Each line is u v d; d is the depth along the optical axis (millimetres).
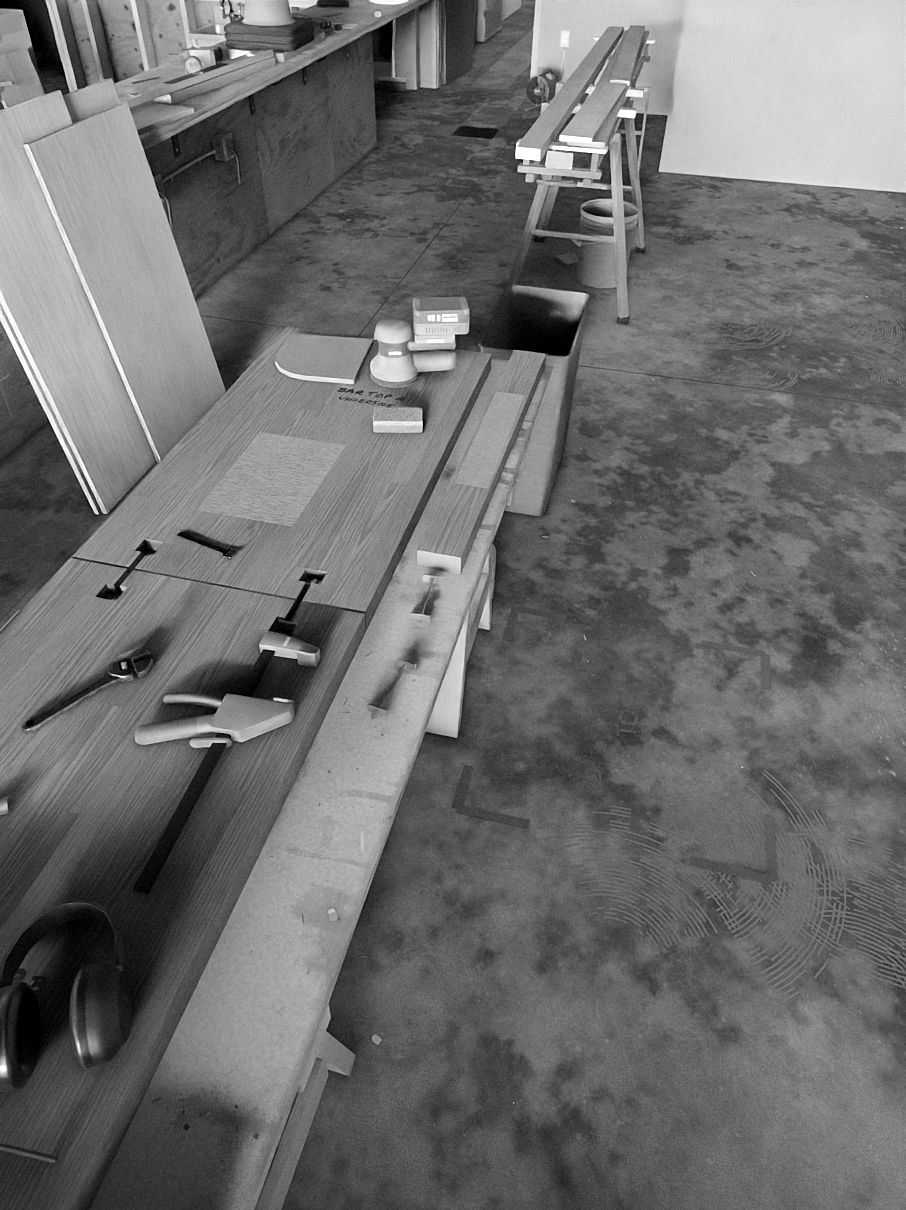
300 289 4476
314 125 5350
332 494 1692
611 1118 1610
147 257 3079
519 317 3044
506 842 2043
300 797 1212
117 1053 890
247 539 1580
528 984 1793
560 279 4635
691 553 2880
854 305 4433
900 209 5585
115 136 2886
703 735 2297
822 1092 1650
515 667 2472
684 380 3797
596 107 3465
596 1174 1543
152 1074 937
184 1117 912
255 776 1185
